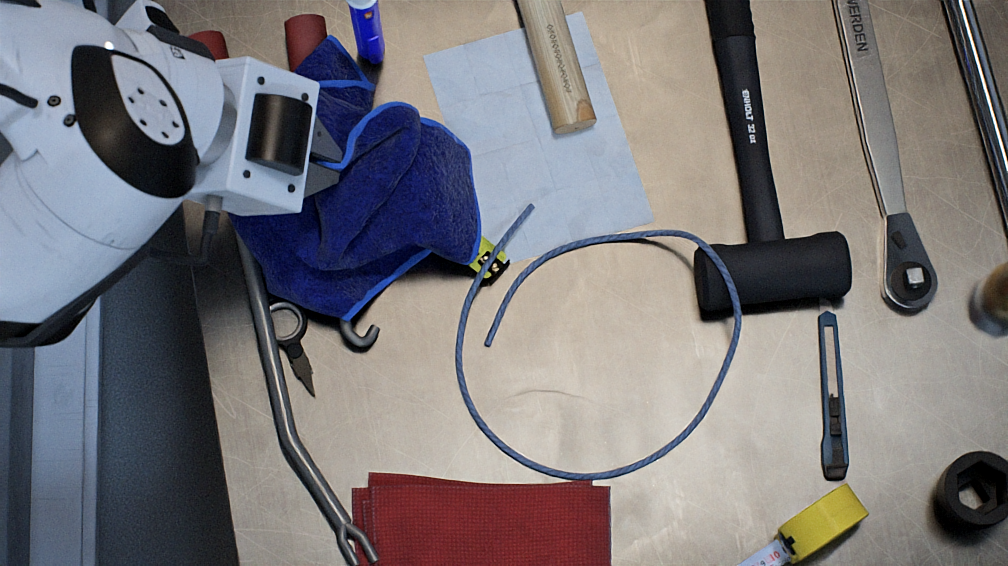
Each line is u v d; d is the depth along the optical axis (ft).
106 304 7.835
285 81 4.490
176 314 7.825
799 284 4.859
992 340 4.959
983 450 4.891
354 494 4.854
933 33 5.158
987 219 5.036
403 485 4.837
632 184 5.056
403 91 5.118
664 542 4.836
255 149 4.390
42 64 3.903
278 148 4.393
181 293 7.846
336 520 4.792
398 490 4.835
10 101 3.880
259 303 4.907
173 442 7.701
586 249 5.016
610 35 5.155
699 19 5.166
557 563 4.795
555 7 5.086
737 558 4.827
